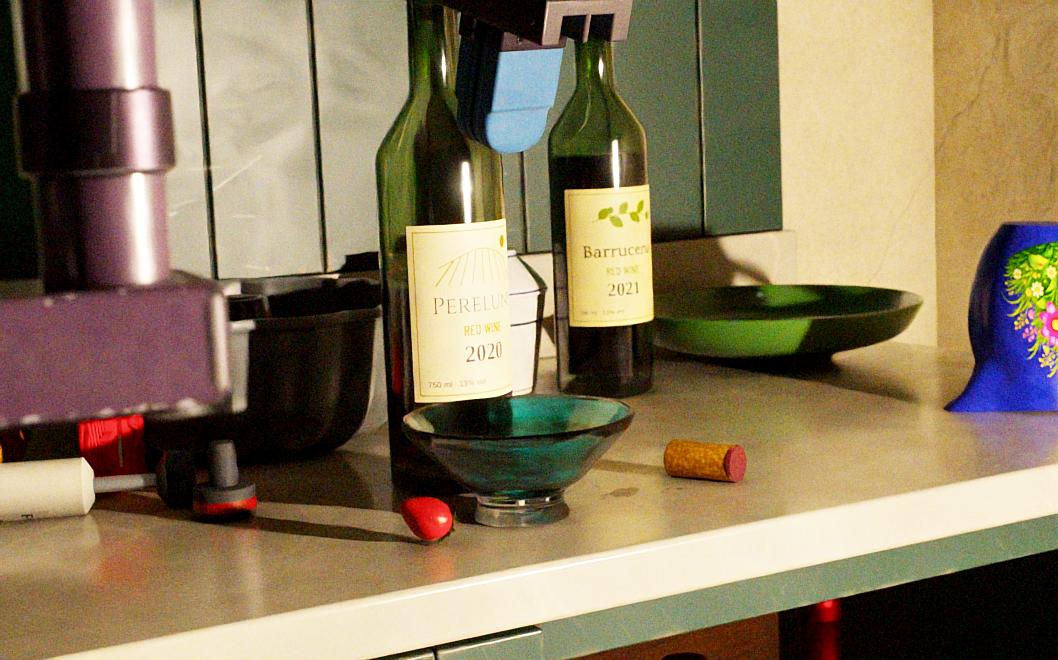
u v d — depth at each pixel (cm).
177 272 36.8
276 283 133.5
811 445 112.3
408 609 83.4
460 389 101.7
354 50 143.2
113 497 106.3
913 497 98.4
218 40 137.5
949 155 174.7
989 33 168.3
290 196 141.7
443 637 84.4
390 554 90.1
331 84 142.5
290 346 110.5
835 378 137.2
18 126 34.5
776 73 164.2
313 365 111.5
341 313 111.8
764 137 164.2
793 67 167.0
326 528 96.2
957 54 172.3
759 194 164.5
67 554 93.0
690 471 103.7
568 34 78.9
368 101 144.2
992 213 170.4
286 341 110.3
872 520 97.0
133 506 103.7
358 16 143.1
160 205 35.1
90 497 101.4
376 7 143.8
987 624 145.3
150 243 34.8
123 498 105.9
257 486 107.6
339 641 81.7
